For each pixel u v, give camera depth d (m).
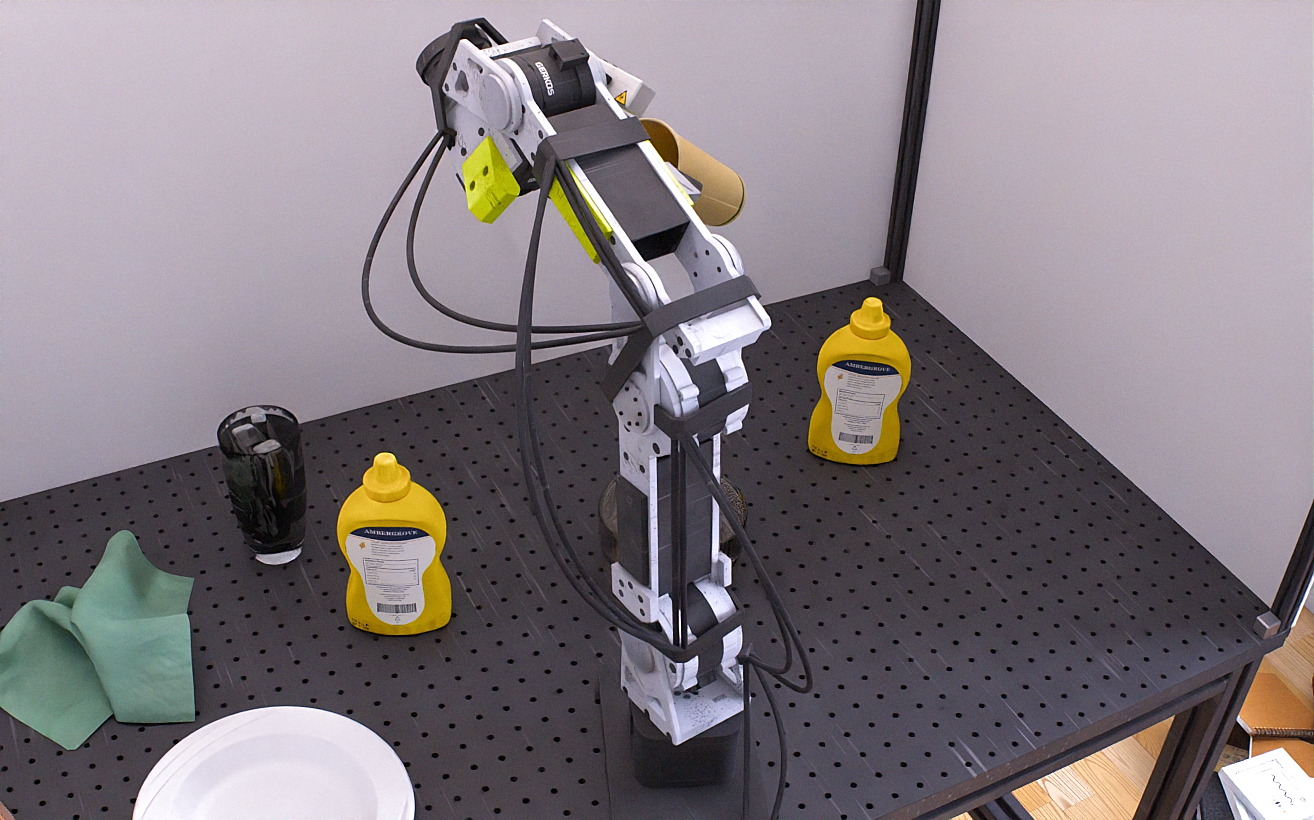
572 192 0.990
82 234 1.372
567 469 1.567
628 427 1.046
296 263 1.501
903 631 1.387
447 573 1.435
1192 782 1.522
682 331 0.963
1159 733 2.298
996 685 1.332
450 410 1.643
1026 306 1.667
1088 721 1.297
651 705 1.184
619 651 1.358
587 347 1.741
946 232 1.772
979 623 1.397
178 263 1.439
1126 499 1.548
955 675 1.342
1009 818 1.904
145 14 1.280
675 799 1.210
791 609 1.408
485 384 1.683
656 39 1.543
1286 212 1.273
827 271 1.845
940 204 1.768
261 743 1.225
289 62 1.373
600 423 1.631
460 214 1.558
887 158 1.783
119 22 1.273
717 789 1.219
